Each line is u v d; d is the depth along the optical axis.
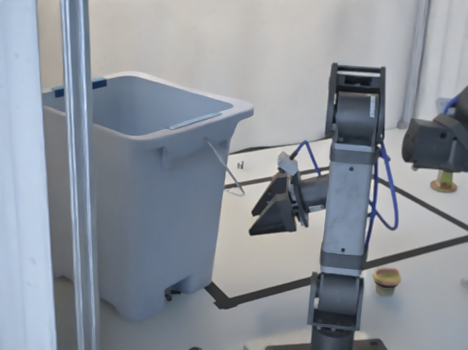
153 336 1.179
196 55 1.832
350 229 1.038
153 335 1.181
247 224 1.572
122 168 1.098
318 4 1.936
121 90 1.392
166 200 1.159
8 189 0.885
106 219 1.167
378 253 1.471
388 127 2.216
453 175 1.882
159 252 1.188
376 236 1.542
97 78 1.351
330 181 1.030
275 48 1.936
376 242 1.516
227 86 1.893
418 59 2.149
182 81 1.833
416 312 1.274
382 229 1.574
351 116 0.987
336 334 1.061
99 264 1.220
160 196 1.144
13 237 0.909
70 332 1.180
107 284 1.223
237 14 1.832
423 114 2.198
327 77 2.041
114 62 1.727
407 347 1.177
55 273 1.328
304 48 1.966
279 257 1.440
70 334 1.175
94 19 1.654
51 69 1.645
